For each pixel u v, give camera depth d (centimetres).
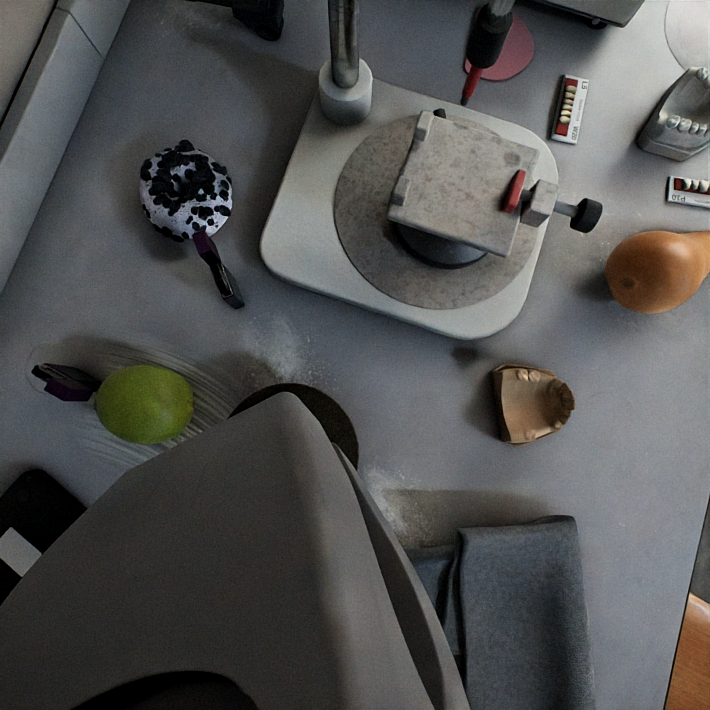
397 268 37.0
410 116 38.6
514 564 34.7
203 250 32.4
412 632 10.0
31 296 38.6
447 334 37.2
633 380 38.6
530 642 34.4
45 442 37.1
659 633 36.1
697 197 40.3
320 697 5.5
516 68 41.6
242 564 7.3
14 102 35.3
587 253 39.8
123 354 38.1
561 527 34.1
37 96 35.8
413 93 39.0
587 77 41.9
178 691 6.5
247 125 40.8
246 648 6.3
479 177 31.7
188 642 6.7
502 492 37.3
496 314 36.8
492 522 37.0
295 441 9.3
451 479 37.3
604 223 40.2
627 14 39.4
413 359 38.5
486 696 34.3
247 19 39.1
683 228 40.3
